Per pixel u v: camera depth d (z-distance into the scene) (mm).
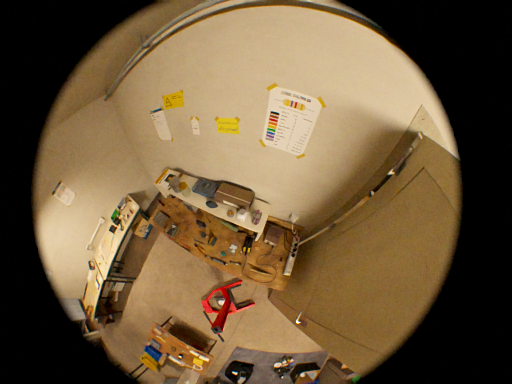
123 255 1202
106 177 794
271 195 845
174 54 181
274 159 596
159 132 700
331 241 725
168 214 1092
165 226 1012
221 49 186
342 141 348
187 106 469
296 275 996
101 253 615
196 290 1248
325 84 207
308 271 825
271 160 609
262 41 139
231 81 320
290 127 420
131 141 980
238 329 910
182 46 150
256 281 798
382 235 260
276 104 359
